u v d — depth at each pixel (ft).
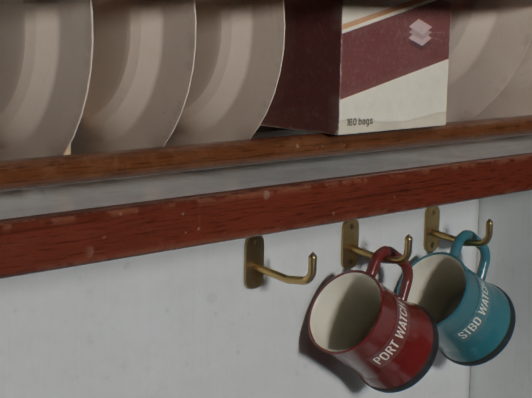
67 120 1.954
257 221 2.141
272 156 2.311
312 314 3.439
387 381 3.434
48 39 1.926
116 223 1.911
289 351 3.432
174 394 3.131
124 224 1.924
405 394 3.864
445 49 2.615
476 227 4.023
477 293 3.606
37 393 2.814
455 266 3.731
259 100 2.251
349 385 3.650
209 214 2.055
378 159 2.707
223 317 3.222
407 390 3.869
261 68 2.230
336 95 2.385
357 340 3.618
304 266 3.428
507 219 3.933
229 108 2.303
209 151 2.192
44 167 1.936
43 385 2.823
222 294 3.207
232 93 2.283
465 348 3.689
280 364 3.412
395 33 2.480
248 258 3.246
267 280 3.326
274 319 3.368
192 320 3.141
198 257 3.126
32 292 2.764
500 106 3.150
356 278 3.432
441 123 2.641
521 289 3.920
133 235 1.940
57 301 2.819
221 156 2.211
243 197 2.109
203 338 3.179
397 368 3.395
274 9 2.189
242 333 3.283
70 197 2.081
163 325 3.070
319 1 2.392
